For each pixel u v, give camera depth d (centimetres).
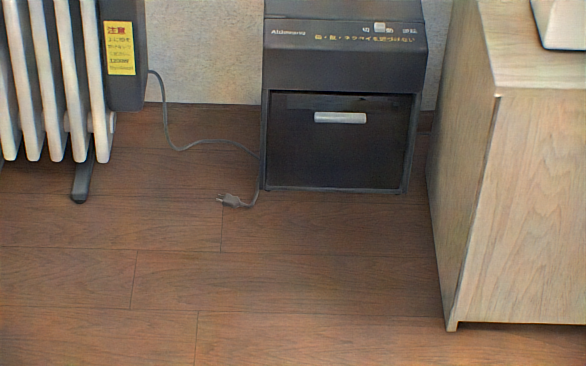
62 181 232.0
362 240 222.3
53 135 220.3
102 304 208.0
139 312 206.8
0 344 200.3
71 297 209.0
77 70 212.0
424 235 223.9
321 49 205.7
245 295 210.7
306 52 206.1
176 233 222.0
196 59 235.4
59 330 203.1
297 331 204.7
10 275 212.5
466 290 195.0
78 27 211.7
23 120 217.9
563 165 174.8
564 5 162.9
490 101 171.8
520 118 168.4
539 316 199.6
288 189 230.5
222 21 228.8
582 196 179.4
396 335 204.8
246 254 218.5
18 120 225.3
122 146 240.6
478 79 181.9
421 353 201.9
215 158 238.7
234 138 243.7
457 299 196.7
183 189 231.4
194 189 231.5
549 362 201.4
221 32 230.6
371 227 225.0
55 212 225.2
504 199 179.9
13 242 218.8
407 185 229.5
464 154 192.4
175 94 241.8
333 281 214.0
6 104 215.8
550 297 196.1
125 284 211.8
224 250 219.1
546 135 170.7
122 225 223.2
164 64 236.3
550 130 170.0
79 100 215.5
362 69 208.7
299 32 208.5
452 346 203.4
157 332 203.5
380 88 211.7
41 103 225.7
